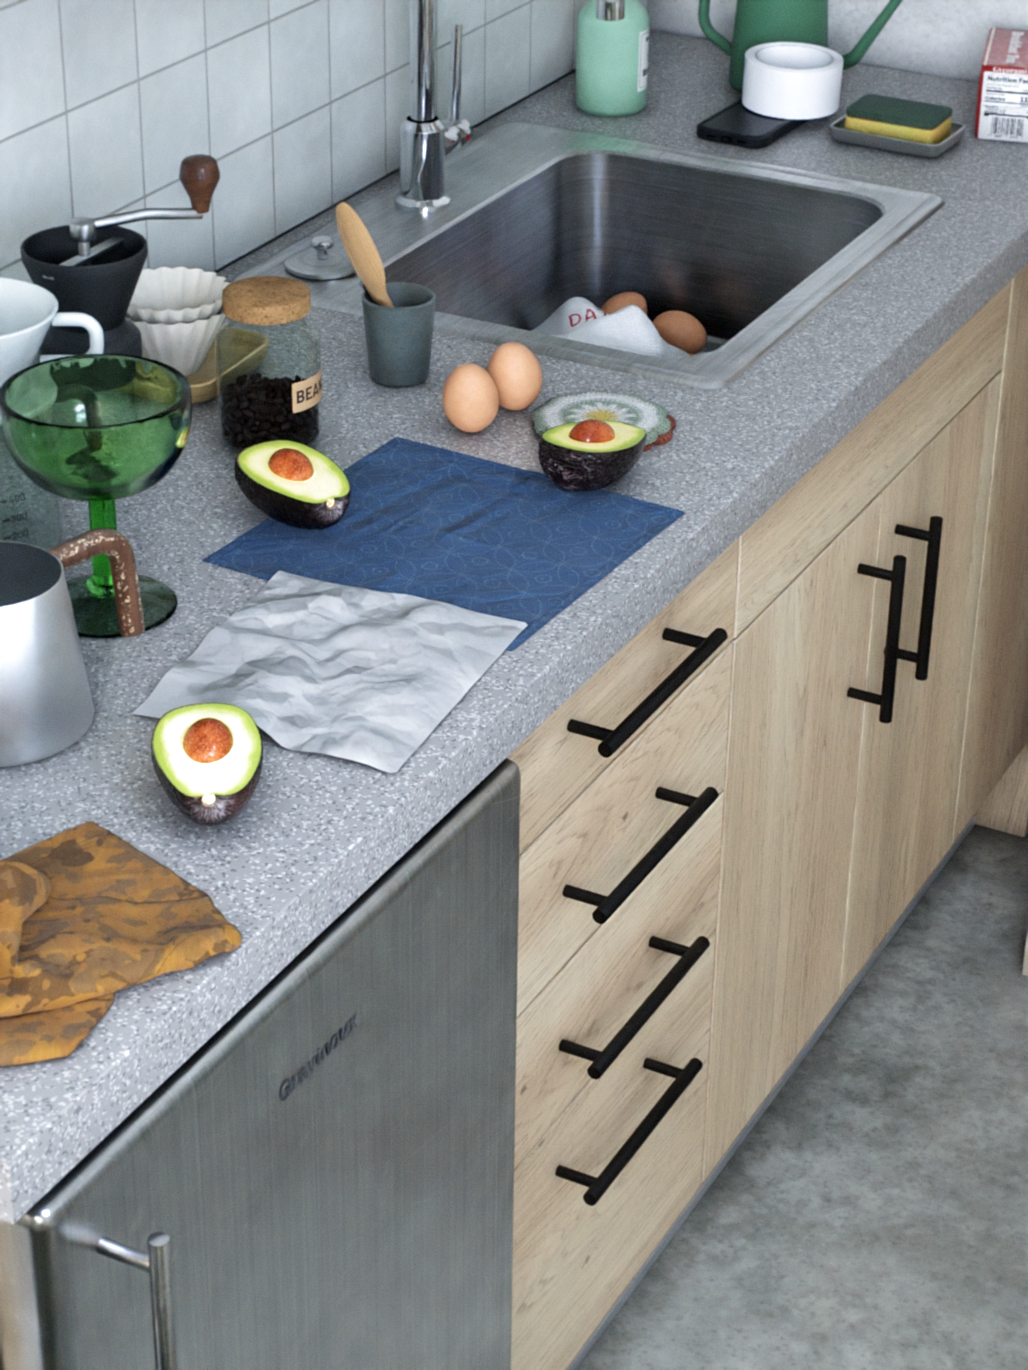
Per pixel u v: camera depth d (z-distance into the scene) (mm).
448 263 2579
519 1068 2066
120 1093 1462
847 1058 2955
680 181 2737
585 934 2120
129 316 2203
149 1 2269
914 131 2760
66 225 2062
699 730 2237
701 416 2195
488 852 1817
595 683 2017
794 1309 2612
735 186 2712
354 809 1673
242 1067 1579
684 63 3031
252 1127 1609
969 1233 2711
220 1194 1593
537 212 2720
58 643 1704
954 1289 2640
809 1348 2567
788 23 2887
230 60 2397
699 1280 2646
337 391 2229
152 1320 1482
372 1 2587
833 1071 2935
